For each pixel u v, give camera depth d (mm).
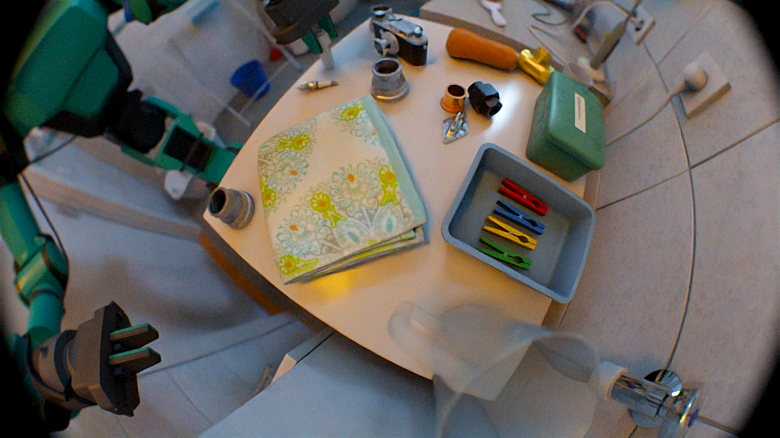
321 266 215
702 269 58
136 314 336
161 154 341
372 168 239
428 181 276
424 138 291
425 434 173
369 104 253
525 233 251
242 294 1041
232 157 532
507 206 249
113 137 211
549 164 256
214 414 251
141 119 263
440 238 259
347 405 181
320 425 132
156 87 724
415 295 246
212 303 762
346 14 1365
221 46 1053
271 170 247
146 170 971
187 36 733
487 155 243
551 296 188
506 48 277
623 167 235
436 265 252
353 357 301
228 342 530
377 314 243
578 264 196
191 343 396
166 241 840
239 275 1109
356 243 216
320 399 170
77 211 257
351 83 324
